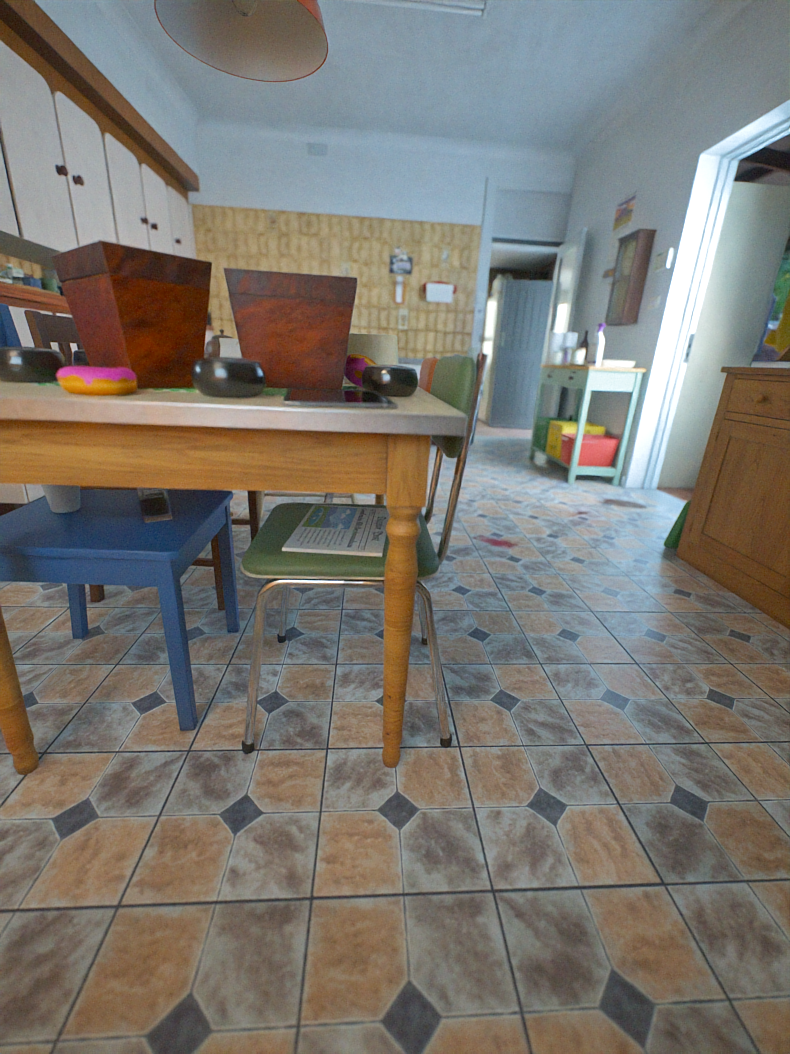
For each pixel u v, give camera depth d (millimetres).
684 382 3201
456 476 891
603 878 782
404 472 732
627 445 3378
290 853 796
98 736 1013
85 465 718
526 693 1213
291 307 897
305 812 868
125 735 1019
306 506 1179
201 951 660
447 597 1687
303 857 790
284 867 774
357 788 922
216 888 738
